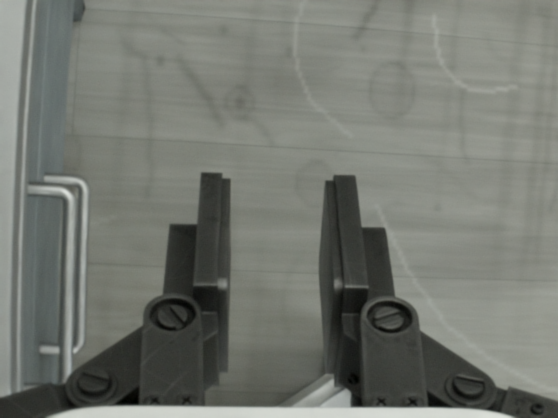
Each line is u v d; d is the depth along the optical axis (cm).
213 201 22.8
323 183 148.2
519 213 154.1
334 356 22.4
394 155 150.0
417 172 150.8
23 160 60.5
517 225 154.1
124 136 142.5
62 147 94.5
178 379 18.9
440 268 152.1
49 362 89.2
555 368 156.4
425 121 150.7
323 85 147.6
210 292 20.8
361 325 20.5
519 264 154.5
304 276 148.3
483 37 151.8
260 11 145.4
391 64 149.4
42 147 77.7
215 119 144.9
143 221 143.6
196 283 20.7
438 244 151.9
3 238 57.6
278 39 146.1
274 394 148.2
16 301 60.1
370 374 19.4
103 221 142.5
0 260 57.6
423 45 150.1
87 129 141.5
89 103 141.4
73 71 140.7
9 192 57.5
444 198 151.8
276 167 146.8
